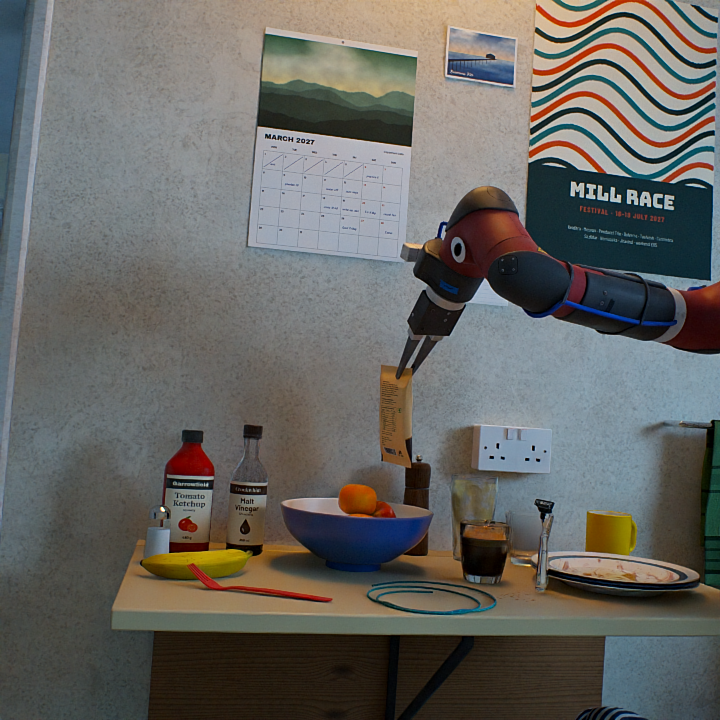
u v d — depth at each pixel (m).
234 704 1.435
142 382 1.453
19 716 1.380
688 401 1.673
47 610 1.399
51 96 1.446
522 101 1.632
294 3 1.546
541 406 1.606
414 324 1.331
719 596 1.262
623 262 1.657
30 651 1.390
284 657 1.458
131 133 1.471
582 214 1.644
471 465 1.569
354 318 1.538
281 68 1.532
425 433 1.554
